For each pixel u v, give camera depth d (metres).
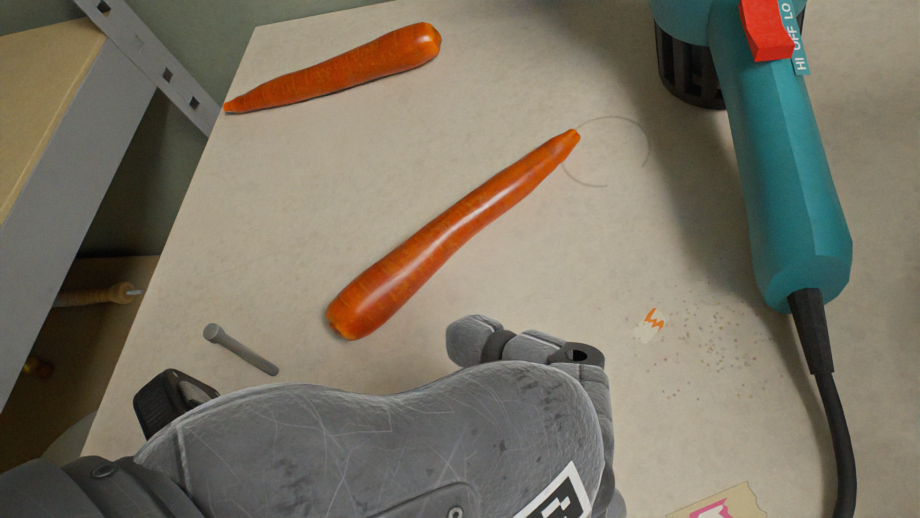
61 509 0.082
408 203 0.388
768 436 0.263
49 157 0.465
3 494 0.085
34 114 0.485
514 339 0.190
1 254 0.429
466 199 0.348
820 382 0.255
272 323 0.375
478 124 0.402
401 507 0.107
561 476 0.124
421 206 0.384
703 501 0.259
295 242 0.401
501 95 0.408
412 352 0.336
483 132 0.397
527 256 0.343
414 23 0.473
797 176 0.246
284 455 0.101
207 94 0.619
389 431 0.111
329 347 0.354
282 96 0.458
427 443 0.112
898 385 0.257
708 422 0.273
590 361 0.178
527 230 0.351
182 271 0.420
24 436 0.864
